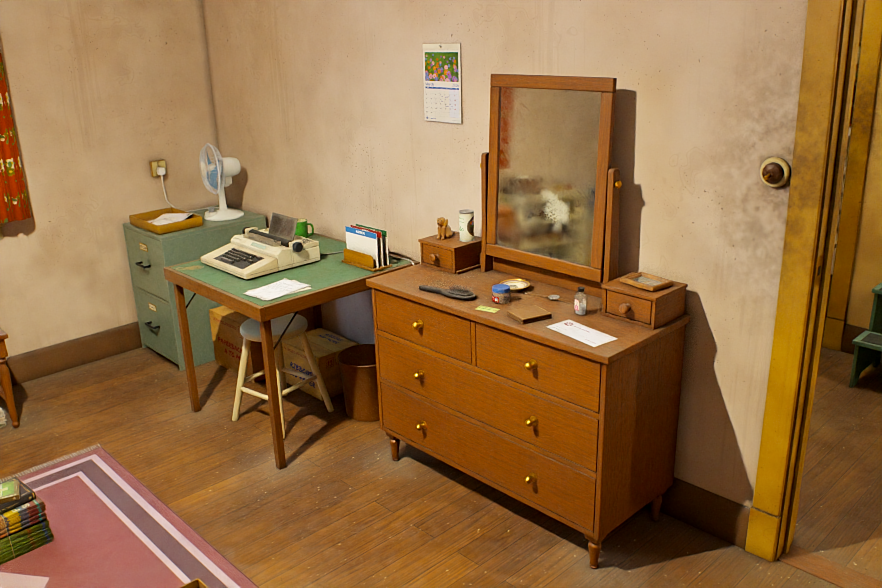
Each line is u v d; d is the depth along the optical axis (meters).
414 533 2.747
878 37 3.604
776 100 2.182
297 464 3.207
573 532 2.723
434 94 3.147
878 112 3.704
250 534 2.764
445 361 2.776
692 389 2.617
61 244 4.041
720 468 2.611
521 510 2.858
